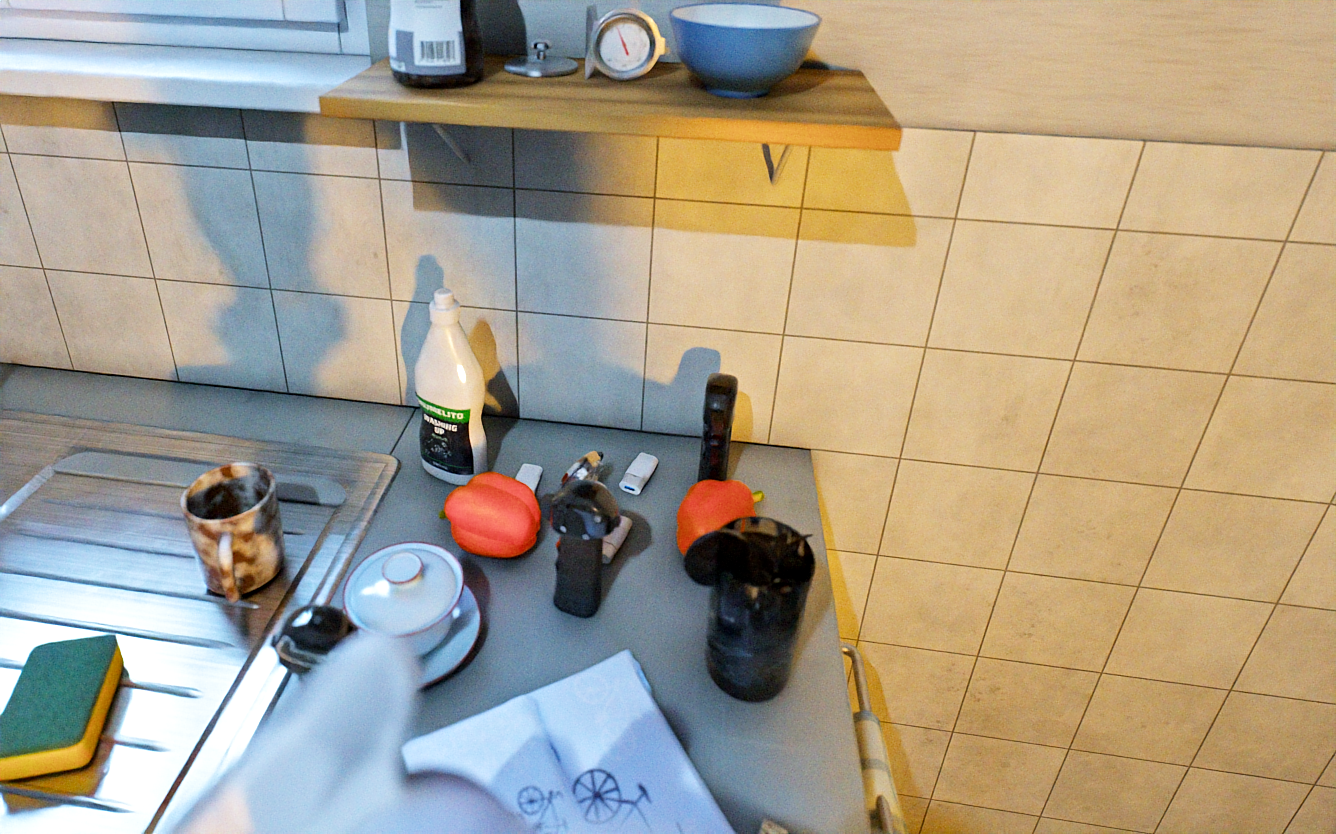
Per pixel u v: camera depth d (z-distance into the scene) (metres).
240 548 0.727
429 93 0.670
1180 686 1.012
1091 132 0.759
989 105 0.763
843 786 0.599
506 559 0.791
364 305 0.958
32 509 0.849
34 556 0.792
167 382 1.051
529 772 0.591
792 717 0.647
